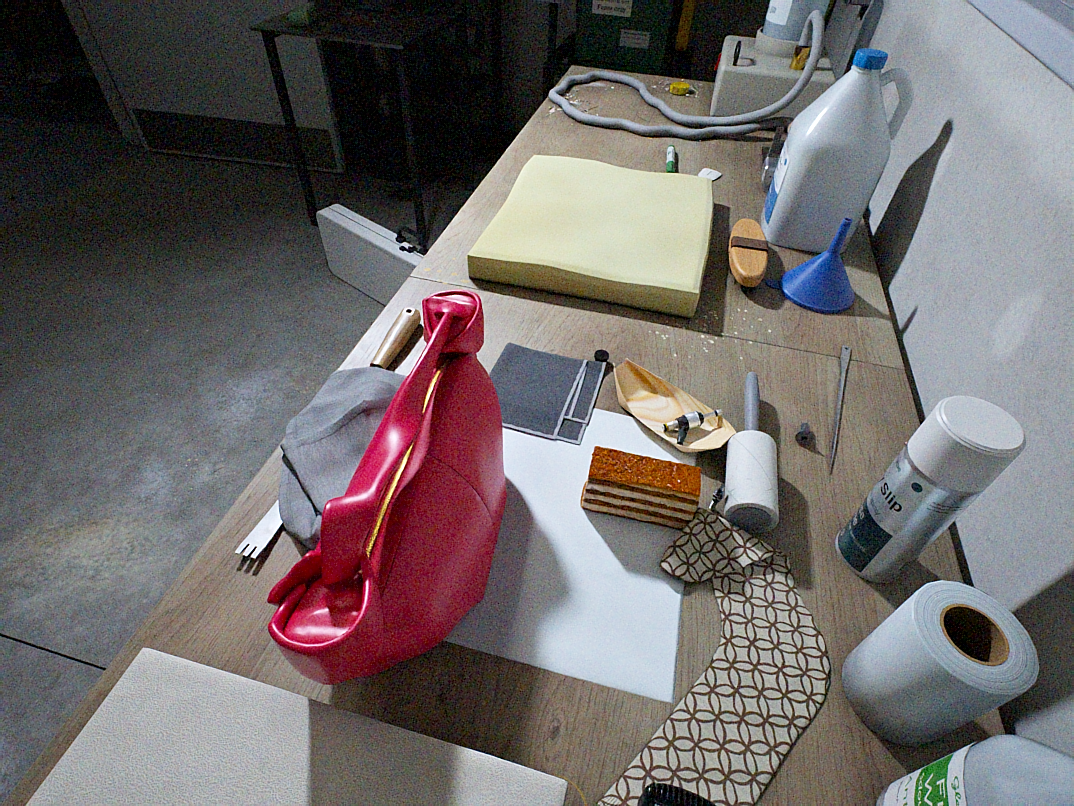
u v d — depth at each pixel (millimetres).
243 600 533
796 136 926
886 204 1064
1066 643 464
